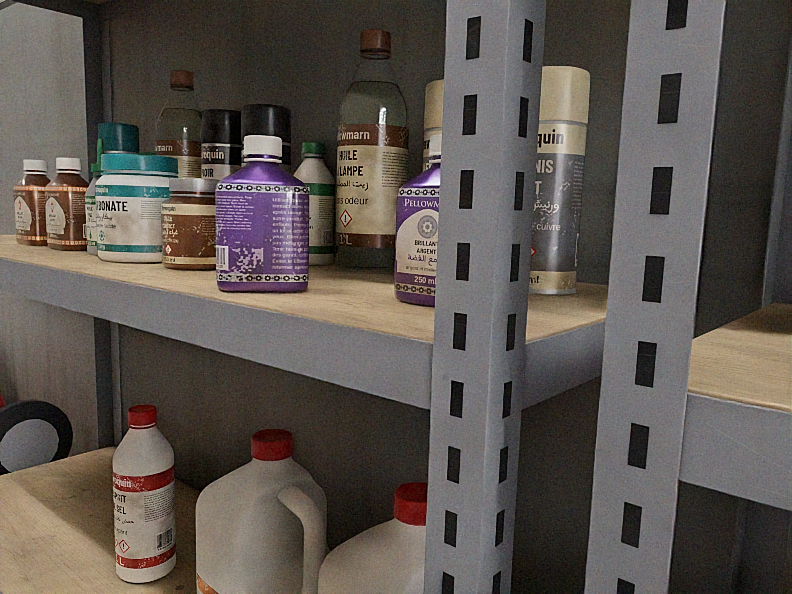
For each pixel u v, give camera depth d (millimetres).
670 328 278
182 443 1276
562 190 571
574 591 747
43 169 972
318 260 793
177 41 1163
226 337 495
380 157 698
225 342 496
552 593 766
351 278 666
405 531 589
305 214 535
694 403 277
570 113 562
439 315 358
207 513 734
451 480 363
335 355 419
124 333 1389
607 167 678
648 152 278
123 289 593
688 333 274
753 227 595
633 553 298
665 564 289
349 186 709
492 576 369
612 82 666
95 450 1417
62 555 997
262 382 1092
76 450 1603
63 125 1487
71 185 876
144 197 740
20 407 1408
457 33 334
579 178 579
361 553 603
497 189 327
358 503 967
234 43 1058
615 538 303
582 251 704
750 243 598
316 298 514
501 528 370
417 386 376
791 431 254
